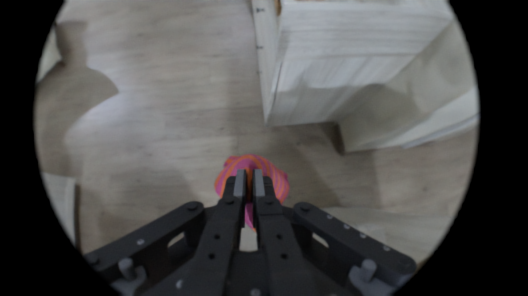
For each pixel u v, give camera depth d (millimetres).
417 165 1154
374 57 558
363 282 61
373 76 668
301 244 93
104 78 1379
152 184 1122
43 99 1325
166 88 1344
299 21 413
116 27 1560
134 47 1476
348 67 602
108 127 1245
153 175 1140
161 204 1084
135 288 56
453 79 436
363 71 632
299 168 1157
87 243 983
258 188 116
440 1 394
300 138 1221
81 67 1421
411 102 604
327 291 54
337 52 526
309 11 388
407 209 1063
